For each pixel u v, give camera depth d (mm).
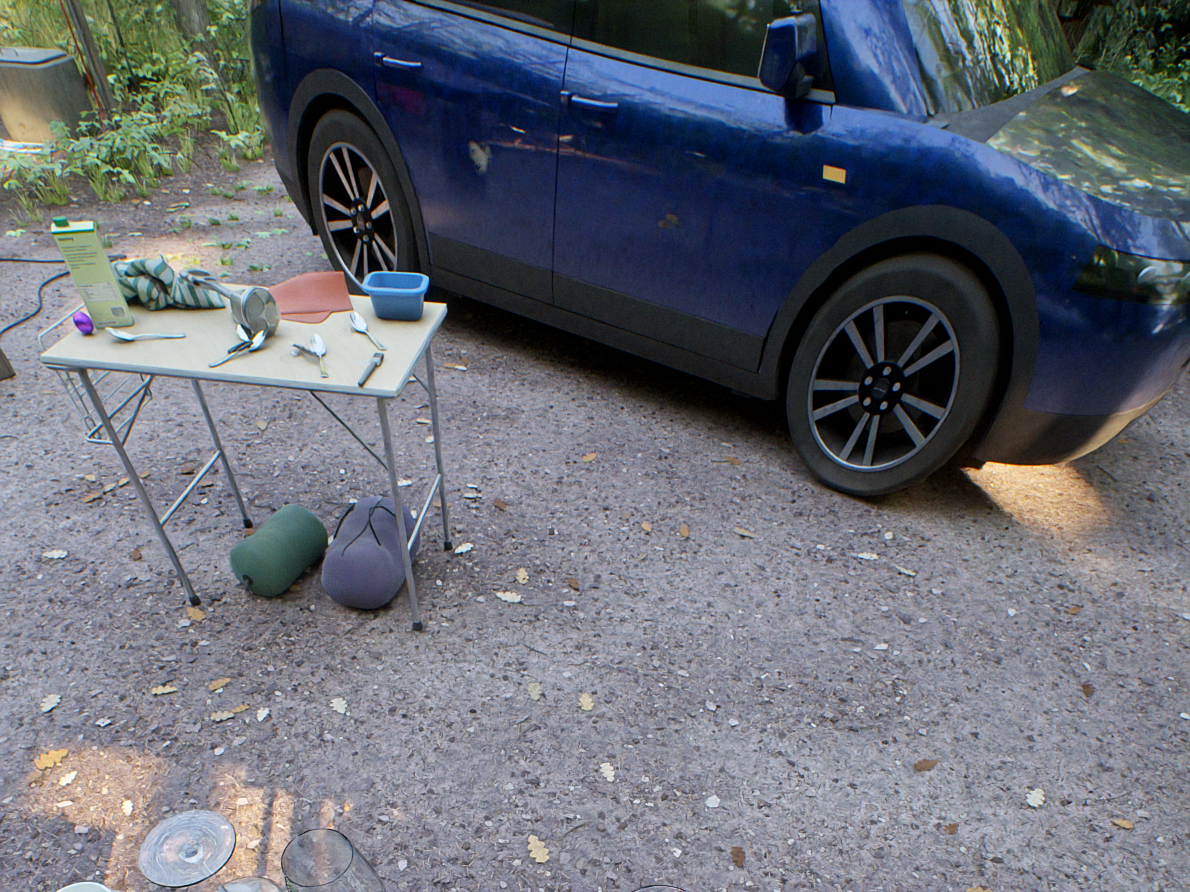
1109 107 2093
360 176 3128
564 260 2686
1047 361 2069
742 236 2275
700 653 2107
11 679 1939
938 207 1954
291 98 2947
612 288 2649
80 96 5079
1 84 4825
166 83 5251
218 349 1594
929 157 1918
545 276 2781
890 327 2307
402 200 2960
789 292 2300
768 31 1851
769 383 2550
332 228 3278
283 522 2157
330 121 2907
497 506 2529
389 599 2155
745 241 2279
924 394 2355
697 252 2386
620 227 2481
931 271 2056
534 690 1991
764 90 2087
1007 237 1923
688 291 2490
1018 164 1849
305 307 1725
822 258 2179
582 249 2614
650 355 2778
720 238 2317
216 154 5079
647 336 2704
